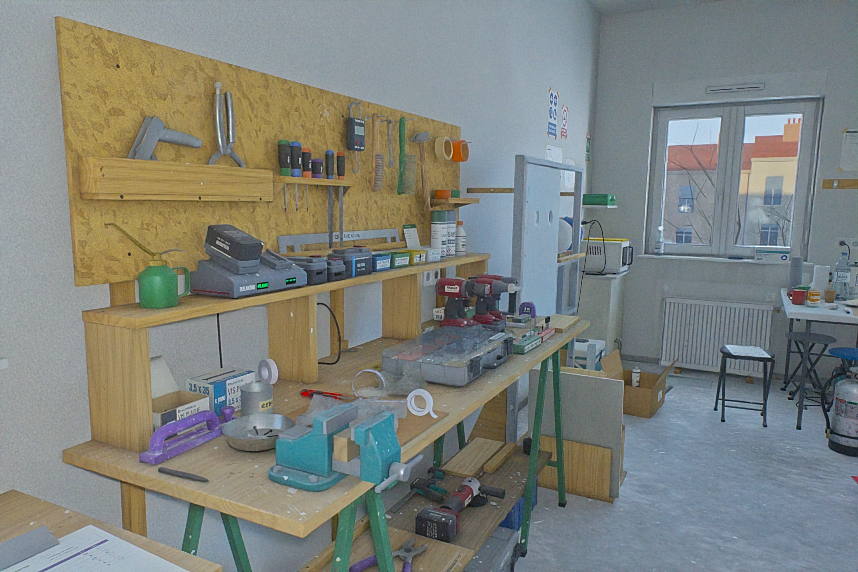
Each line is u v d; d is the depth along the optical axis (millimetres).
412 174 2498
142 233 1413
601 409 2844
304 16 1918
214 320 1685
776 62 4729
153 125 1384
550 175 3292
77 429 1363
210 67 1550
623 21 5187
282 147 1750
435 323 2645
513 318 2654
